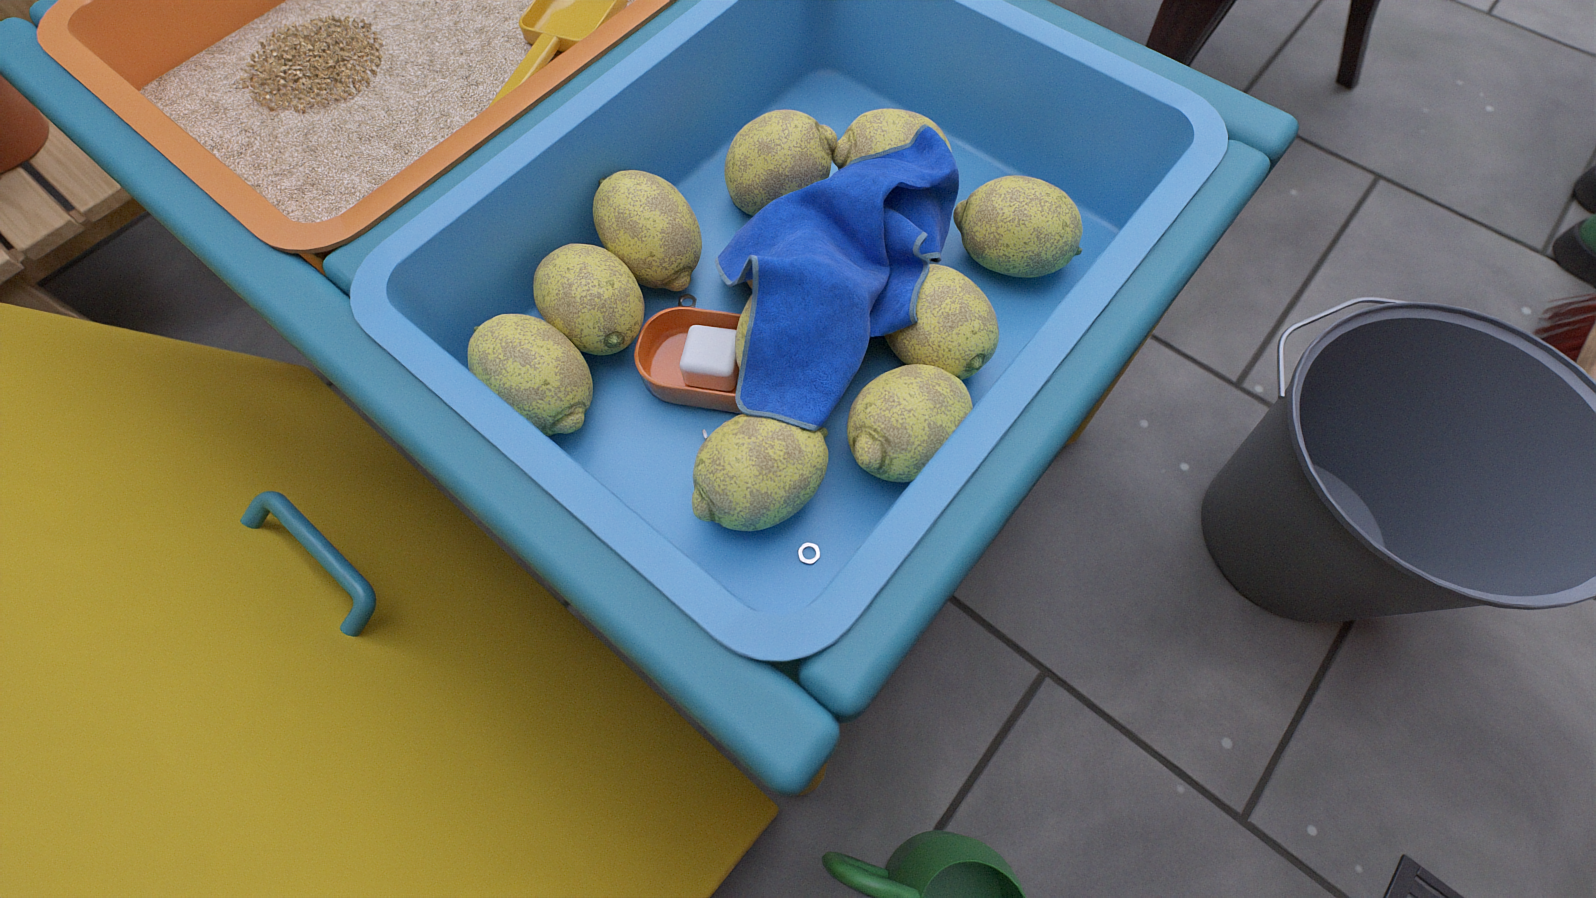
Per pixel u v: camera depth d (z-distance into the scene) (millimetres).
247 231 485
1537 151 1100
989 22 555
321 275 476
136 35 614
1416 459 800
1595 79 1159
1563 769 753
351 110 617
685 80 572
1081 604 833
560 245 571
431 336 514
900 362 563
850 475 525
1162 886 717
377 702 536
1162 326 985
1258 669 799
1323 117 1137
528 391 486
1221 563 832
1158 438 916
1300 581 723
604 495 398
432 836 466
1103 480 895
